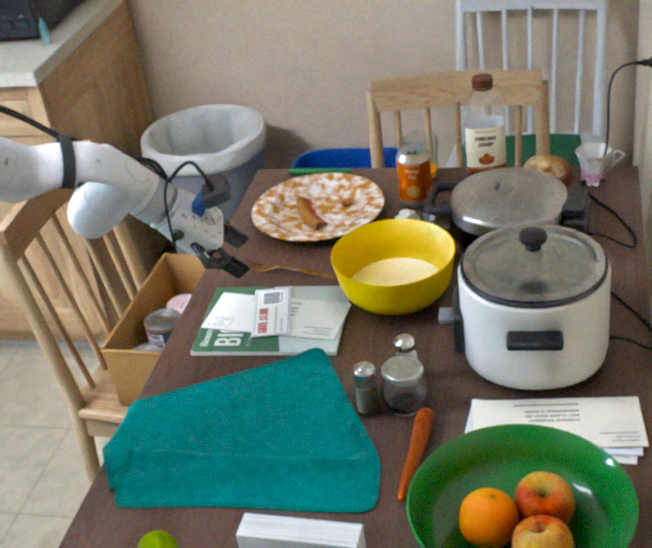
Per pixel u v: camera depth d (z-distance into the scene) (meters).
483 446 1.417
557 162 2.057
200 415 1.630
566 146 2.788
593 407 1.536
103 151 1.505
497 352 1.550
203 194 1.665
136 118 3.118
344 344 1.742
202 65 3.124
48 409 2.884
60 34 2.709
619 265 1.839
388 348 1.719
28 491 2.621
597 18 2.735
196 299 1.905
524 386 1.568
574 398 1.557
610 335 1.625
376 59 3.004
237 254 2.018
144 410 1.656
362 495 1.448
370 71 3.029
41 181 1.452
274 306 1.839
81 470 2.662
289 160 3.251
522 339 1.490
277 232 2.027
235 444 1.564
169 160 2.811
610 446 1.466
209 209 1.728
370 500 1.438
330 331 1.760
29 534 2.497
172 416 1.636
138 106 3.131
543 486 1.328
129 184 1.513
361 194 2.123
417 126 3.099
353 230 1.850
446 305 1.800
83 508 1.494
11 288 2.952
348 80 3.059
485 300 1.519
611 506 1.336
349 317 1.804
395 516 1.412
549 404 1.552
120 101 3.008
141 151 3.156
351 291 1.744
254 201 2.185
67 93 2.698
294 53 3.044
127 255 2.367
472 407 1.567
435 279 1.716
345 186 2.158
